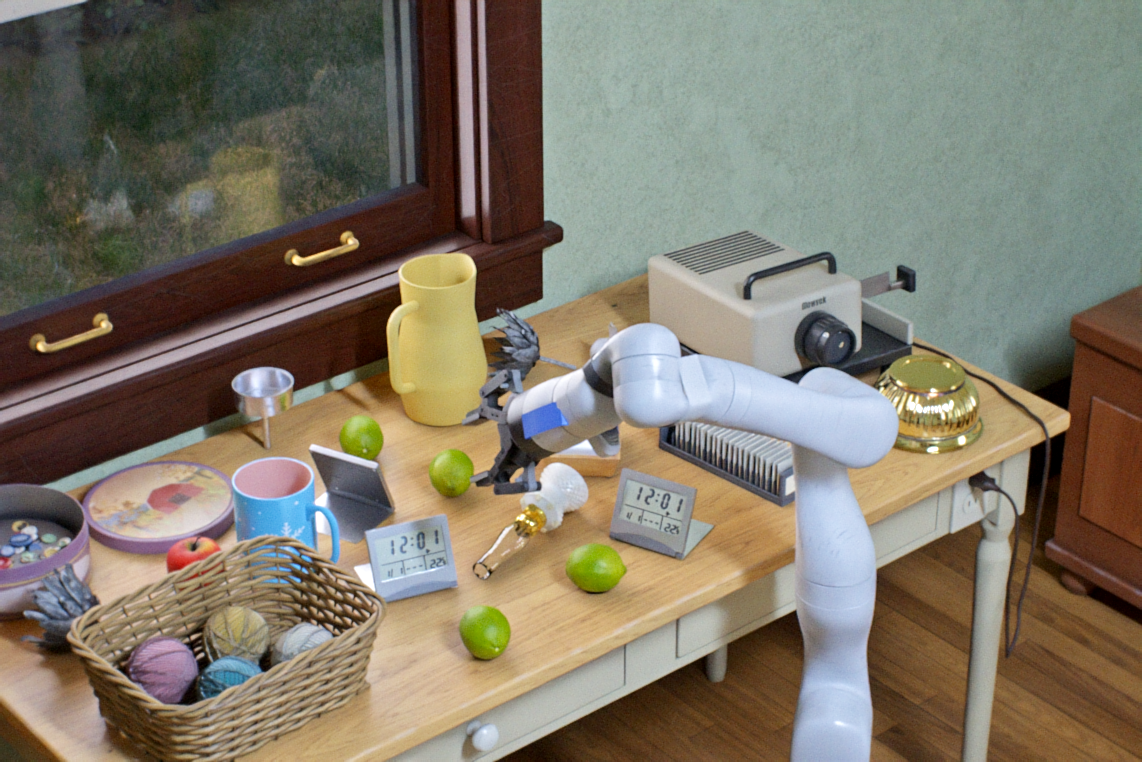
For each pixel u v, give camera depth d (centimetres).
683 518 288.7
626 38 340.7
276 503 279.1
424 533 282.4
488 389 265.0
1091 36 411.2
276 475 288.0
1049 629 407.3
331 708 262.5
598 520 297.4
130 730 256.3
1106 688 392.6
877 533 310.2
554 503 292.3
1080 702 389.3
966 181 403.9
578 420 249.4
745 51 357.4
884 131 385.1
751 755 377.4
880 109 382.5
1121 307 395.5
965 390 312.7
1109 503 400.4
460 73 327.1
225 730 251.4
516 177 334.1
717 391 246.6
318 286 324.8
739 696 390.9
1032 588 418.1
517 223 337.5
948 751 378.2
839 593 272.5
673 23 345.6
